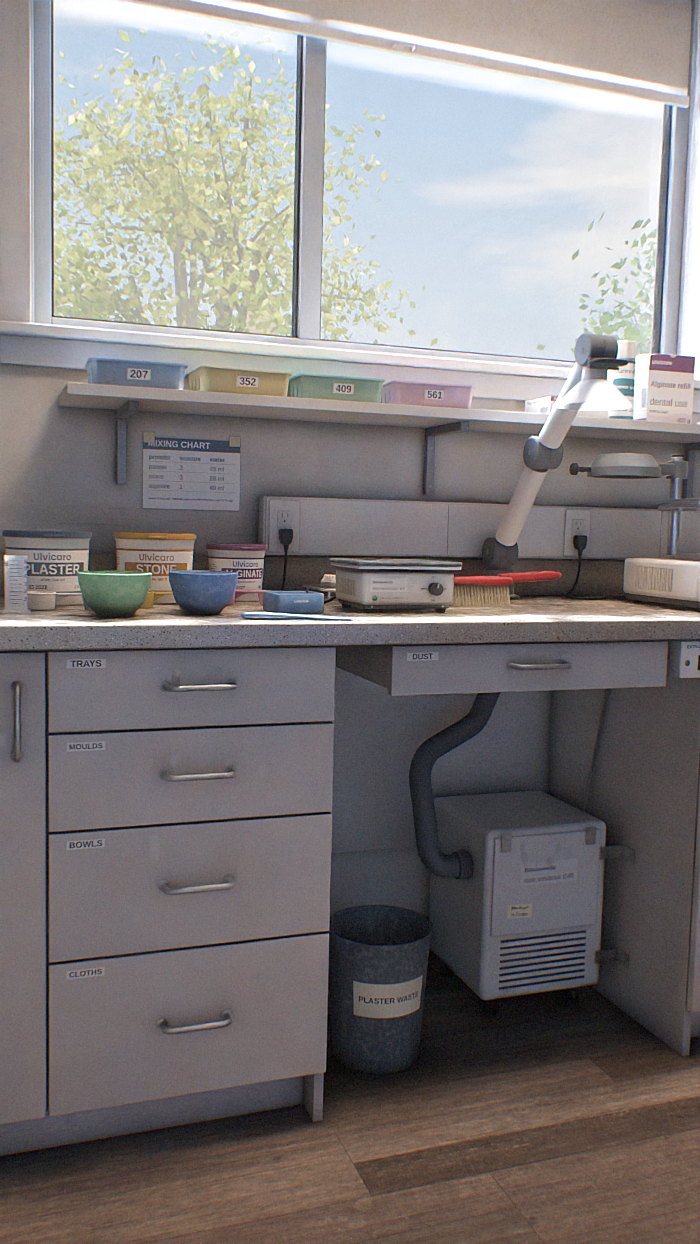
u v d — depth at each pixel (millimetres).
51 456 2181
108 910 1686
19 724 1576
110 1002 1701
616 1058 2118
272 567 2344
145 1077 1733
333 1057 2094
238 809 1743
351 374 2371
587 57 2611
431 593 1975
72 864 1659
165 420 2253
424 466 2458
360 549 2384
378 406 2159
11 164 2089
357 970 2009
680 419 2499
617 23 2630
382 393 2277
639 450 2660
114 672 1653
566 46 2589
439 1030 2217
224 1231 1573
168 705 1687
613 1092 1989
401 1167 1741
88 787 1656
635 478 2445
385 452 2430
